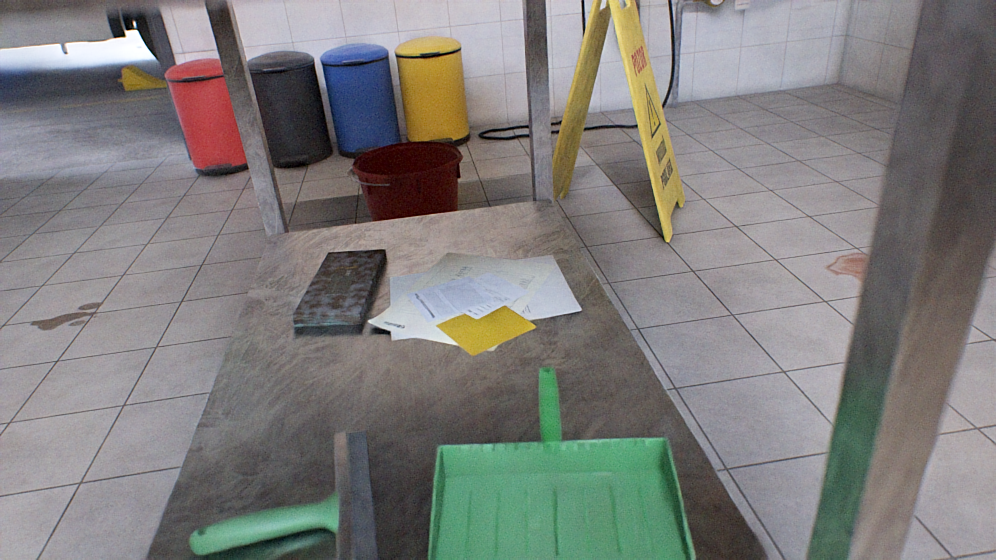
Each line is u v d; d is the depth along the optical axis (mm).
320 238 1372
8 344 1499
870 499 417
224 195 2271
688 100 2872
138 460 1124
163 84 4133
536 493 716
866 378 395
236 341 1043
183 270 1769
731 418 1099
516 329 1008
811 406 1110
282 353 1002
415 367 943
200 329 1490
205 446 831
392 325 1043
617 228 1788
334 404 884
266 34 2516
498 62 2684
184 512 737
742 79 2864
